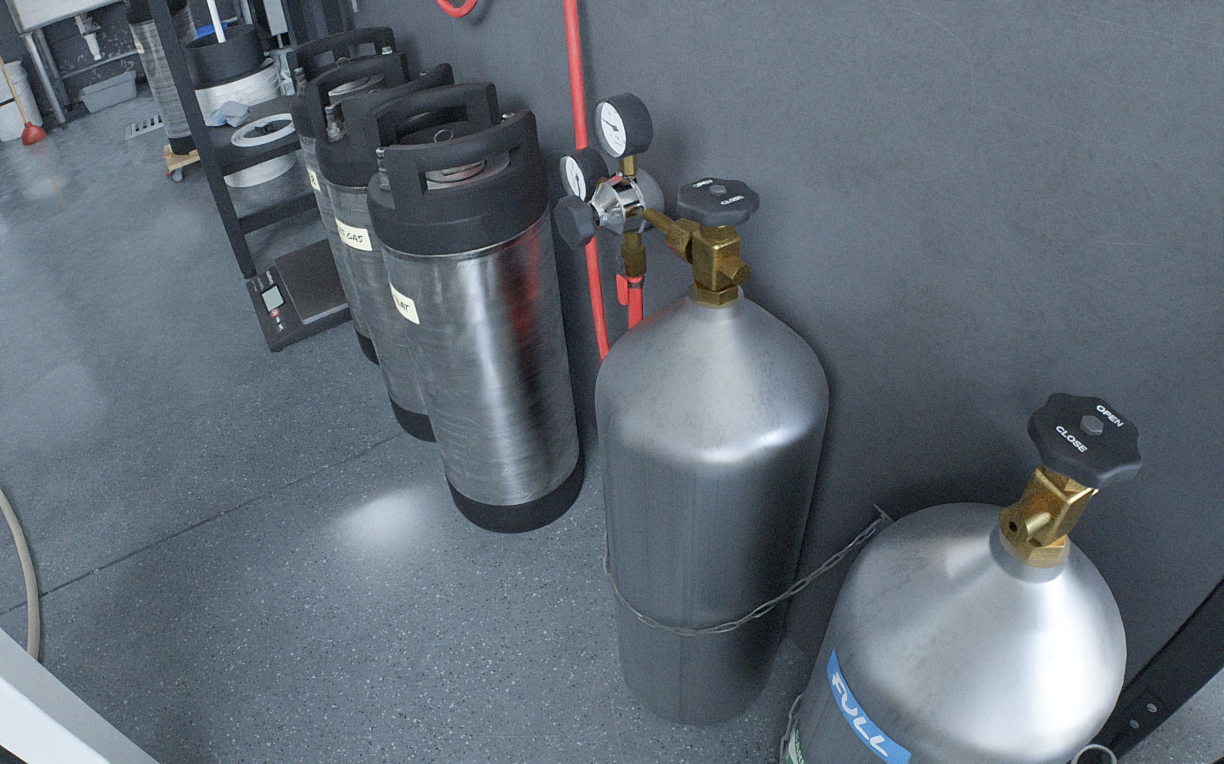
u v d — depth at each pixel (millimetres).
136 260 2011
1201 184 326
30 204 2534
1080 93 368
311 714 935
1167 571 426
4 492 1298
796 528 668
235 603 1081
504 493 1095
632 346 622
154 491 1279
